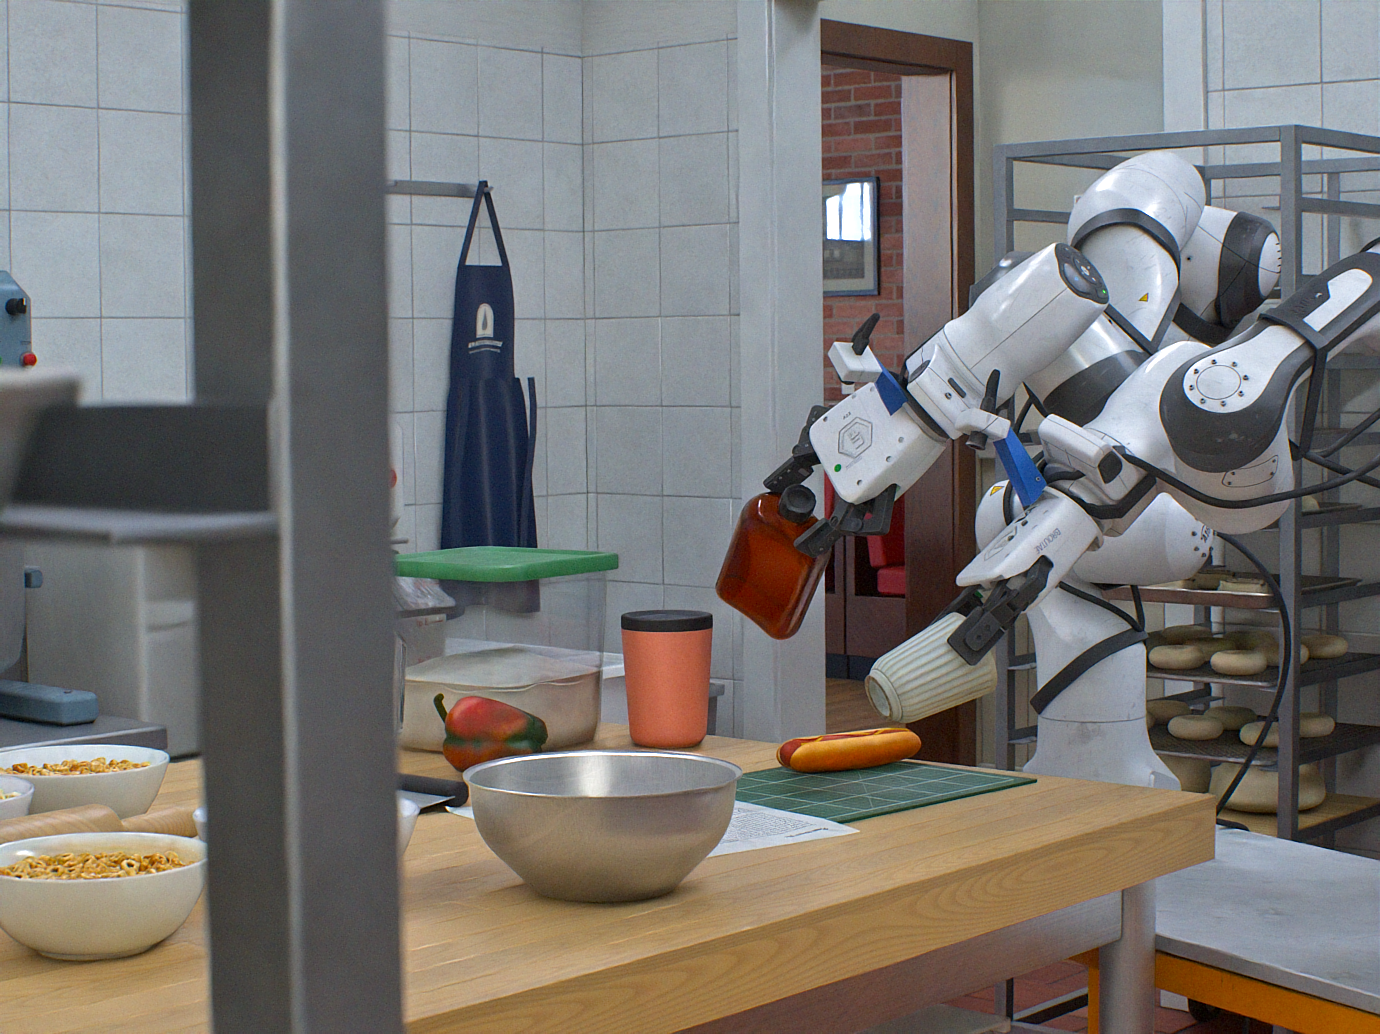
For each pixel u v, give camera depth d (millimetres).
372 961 403
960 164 6779
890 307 10945
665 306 5546
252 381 389
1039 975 5048
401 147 5267
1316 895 2293
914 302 6884
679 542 5561
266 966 395
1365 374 4440
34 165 4573
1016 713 6908
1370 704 4471
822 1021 1786
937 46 6680
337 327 392
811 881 1793
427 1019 1430
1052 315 2150
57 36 4598
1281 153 3715
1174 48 4636
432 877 1818
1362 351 4441
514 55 5508
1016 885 1889
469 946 1602
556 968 1542
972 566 2103
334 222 391
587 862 1689
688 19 5452
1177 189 2447
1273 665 4013
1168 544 2415
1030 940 1989
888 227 10925
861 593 9713
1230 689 4662
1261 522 2070
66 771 2015
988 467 6922
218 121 391
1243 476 2010
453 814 2072
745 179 5349
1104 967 2115
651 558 5620
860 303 11054
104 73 4683
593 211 5678
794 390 5391
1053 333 2157
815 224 5425
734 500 5447
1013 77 6787
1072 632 2482
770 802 2098
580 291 5698
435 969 1541
